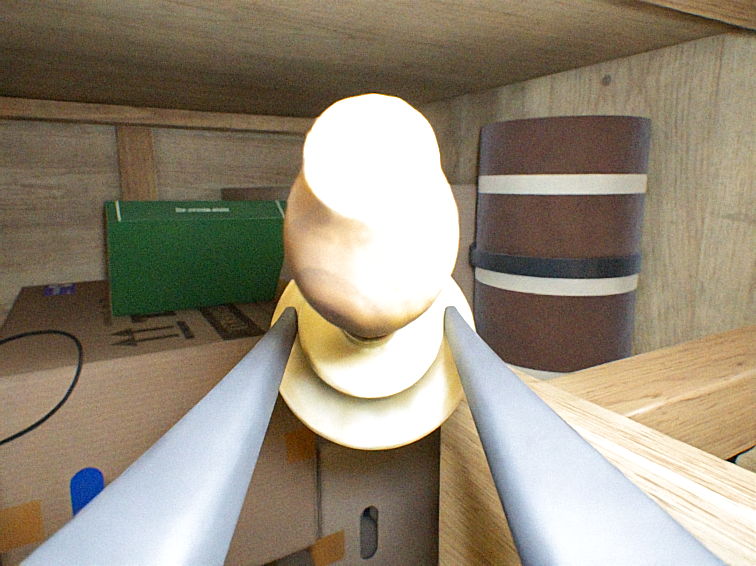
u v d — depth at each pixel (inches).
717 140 21.92
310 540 28.66
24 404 20.56
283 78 29.69
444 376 7.11
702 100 22.31
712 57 21.84
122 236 23.95
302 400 7.32
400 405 6.72
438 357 6.47
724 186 21.84
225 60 25.34
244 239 27.16
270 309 29.90
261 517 26.80
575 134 20.55
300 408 7.39
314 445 27.70
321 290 2.49
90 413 21.84
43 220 40.42
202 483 3.04
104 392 21.98
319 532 28.82
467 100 35.42
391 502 31.02
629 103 25.18
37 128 39.36
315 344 5.77
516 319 22.76
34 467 21.13
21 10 18.23
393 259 2.15
